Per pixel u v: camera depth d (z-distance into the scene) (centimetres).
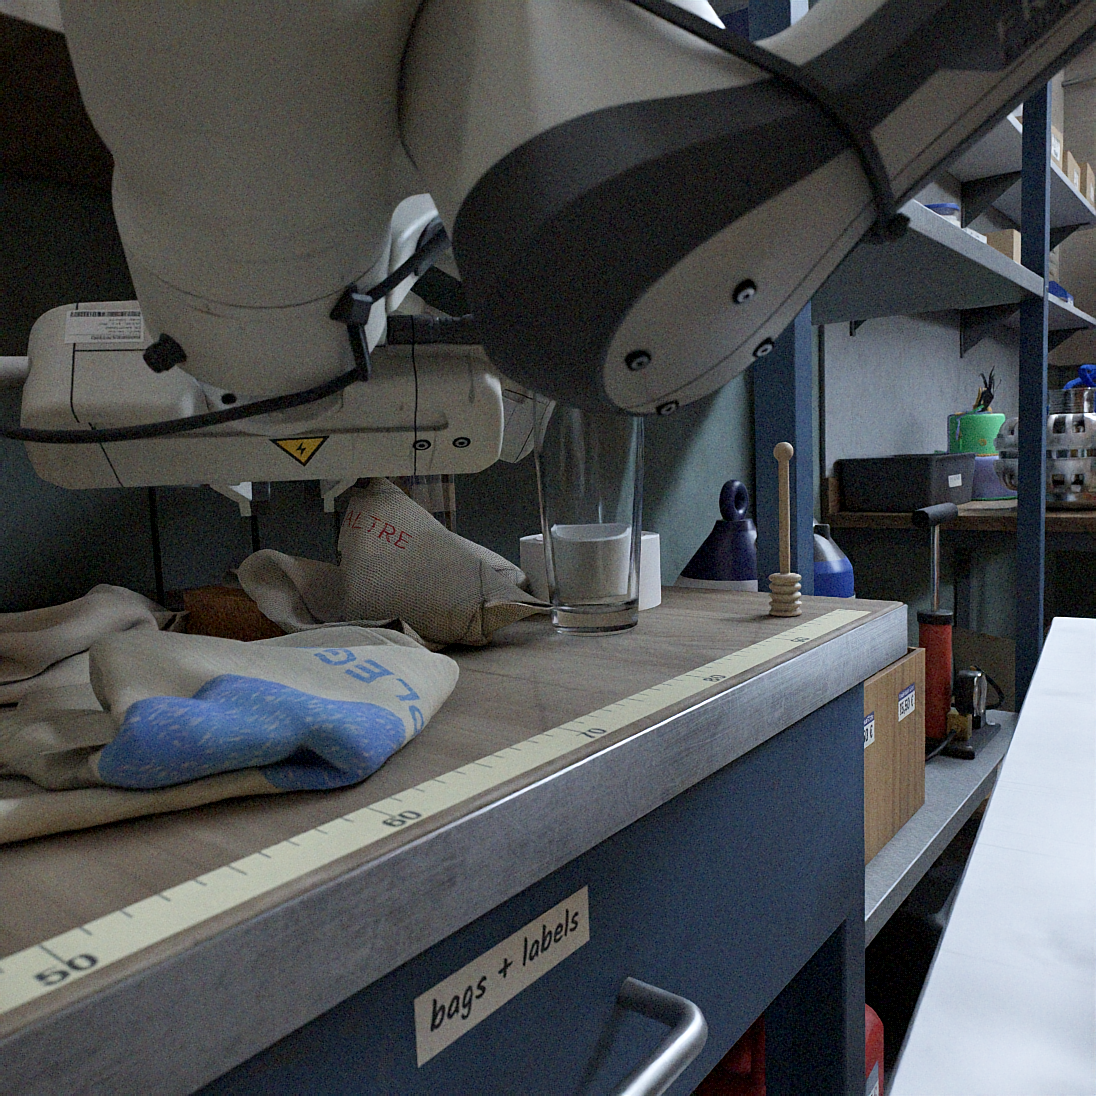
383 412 39.1
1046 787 41.6
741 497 89.0
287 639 45.8
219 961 21.9
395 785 31.0
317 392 32.3
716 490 166.3
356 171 25.9
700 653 49.0
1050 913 30.7
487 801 29.6
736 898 44.8
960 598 290.3
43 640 45.2
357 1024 26.2
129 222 27.7
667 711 38.5
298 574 52.6
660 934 39.3
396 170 29.1
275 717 30.0
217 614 55.4
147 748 28.0
